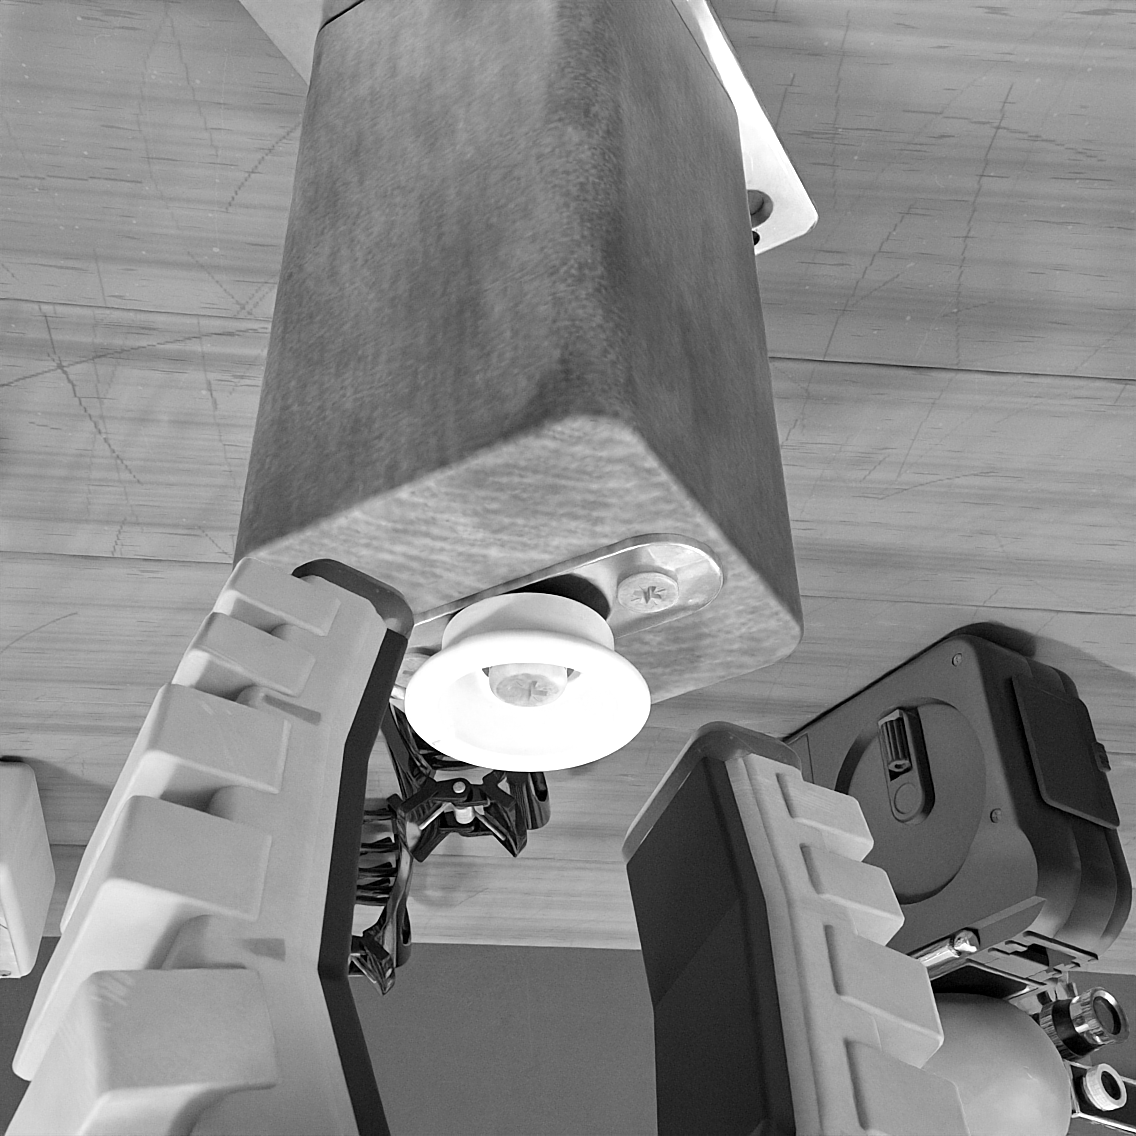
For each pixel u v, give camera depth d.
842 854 0.158
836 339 0.370
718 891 0.147
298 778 0.124
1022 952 0.433
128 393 0.383
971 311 0.363
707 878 0.150
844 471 0.410
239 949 0.107
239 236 0.341
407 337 0.220
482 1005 2.218
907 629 0.473
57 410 0.387
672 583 0.213
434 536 0.209
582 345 0.198
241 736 0.124
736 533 0.216
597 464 0.197
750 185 0.328
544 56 0.242
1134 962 0.688
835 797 0.161
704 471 0.212
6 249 0.345
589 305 0.203
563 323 0.201
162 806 0.113
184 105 0.314
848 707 0.495
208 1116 0.097
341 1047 0.106
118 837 0.110
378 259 0.237
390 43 0.275
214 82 0.309
